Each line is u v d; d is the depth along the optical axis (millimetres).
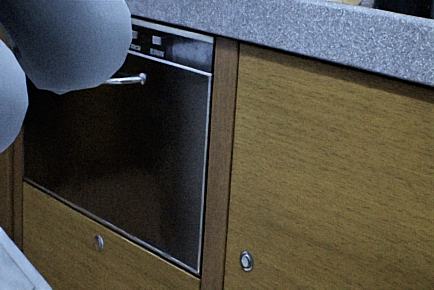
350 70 1437
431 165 1336
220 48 1670
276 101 1574
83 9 101
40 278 925
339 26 1423
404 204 1384
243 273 1694
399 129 1375
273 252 1624
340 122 1466
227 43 1654
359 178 1448
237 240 1697
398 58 1341
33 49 102
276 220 1609
